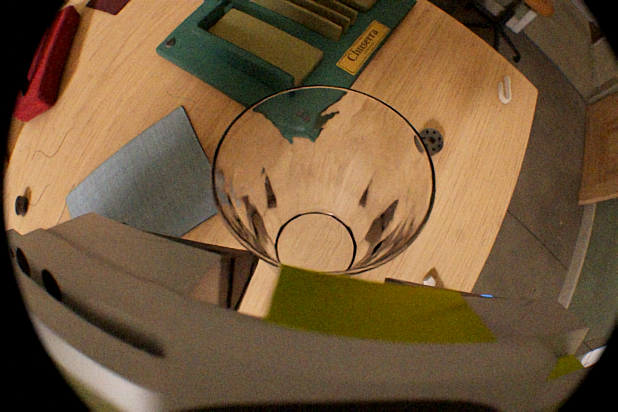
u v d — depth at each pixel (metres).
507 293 1.146
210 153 0.239
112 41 0.245
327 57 0.254
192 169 0.232
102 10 0.247
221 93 0.249
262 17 0.255
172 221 0.223
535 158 1.290
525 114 0.291
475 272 0.250
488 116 0.281
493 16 1.453
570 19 1.730
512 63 1.389
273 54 0.235
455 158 0.266
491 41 1.394
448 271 0.247
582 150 1.381
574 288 1.098
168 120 0.236
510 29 1.457
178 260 0.053
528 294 1.160
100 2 0.249
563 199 1.282
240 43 0.234
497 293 1.140
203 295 0.052
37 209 0.203
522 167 1.265
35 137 0.213
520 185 1.245
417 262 0.245
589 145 1.324
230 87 0.238
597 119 1.288
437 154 0.264
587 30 1.788
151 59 0.247
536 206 1.242
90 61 0.238
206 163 0.234
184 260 0.054
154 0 0.260
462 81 0.284
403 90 0.271
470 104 0.280
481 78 0.289
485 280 1.143
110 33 0.246
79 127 0.225
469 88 0.283
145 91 0.241
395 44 0.280
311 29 0.258
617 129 1.058
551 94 1.408
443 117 0.272
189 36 0.243
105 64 0.239
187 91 0.246
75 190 0.212
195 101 0.245
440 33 0.293
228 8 0.253
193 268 0.052
